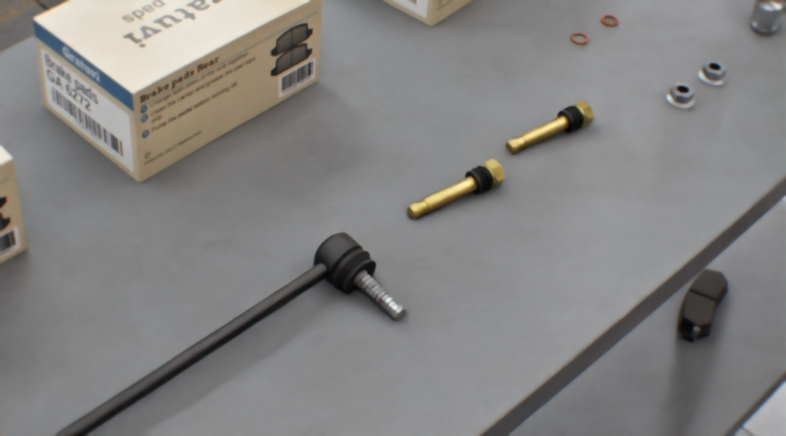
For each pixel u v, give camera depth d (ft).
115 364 2.556
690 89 3.266
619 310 2.744
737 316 4.471
